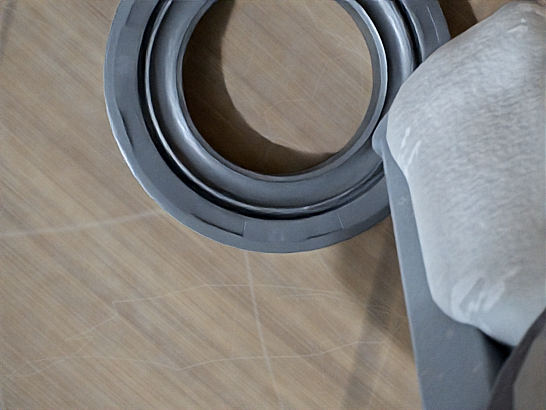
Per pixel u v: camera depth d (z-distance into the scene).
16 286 0.147
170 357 0.150
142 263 0.149
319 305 0.152
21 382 0.148
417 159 0.068
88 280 0.148
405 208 0.067
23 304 0.147
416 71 0.077
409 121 0.071
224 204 0.145
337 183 0.146
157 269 0.149
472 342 0.052
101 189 0.148
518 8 0.072
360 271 0.153
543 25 0.070
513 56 0.069
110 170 0.148
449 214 0.060
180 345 0.150
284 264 0.151
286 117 0.150
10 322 0.147
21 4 0.145
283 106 0.150
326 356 0.153
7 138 0.146
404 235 0.065
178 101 0.142
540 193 0.056
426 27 0.146
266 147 0.150
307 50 0.150
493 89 0.068
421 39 0.145
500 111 0.065
